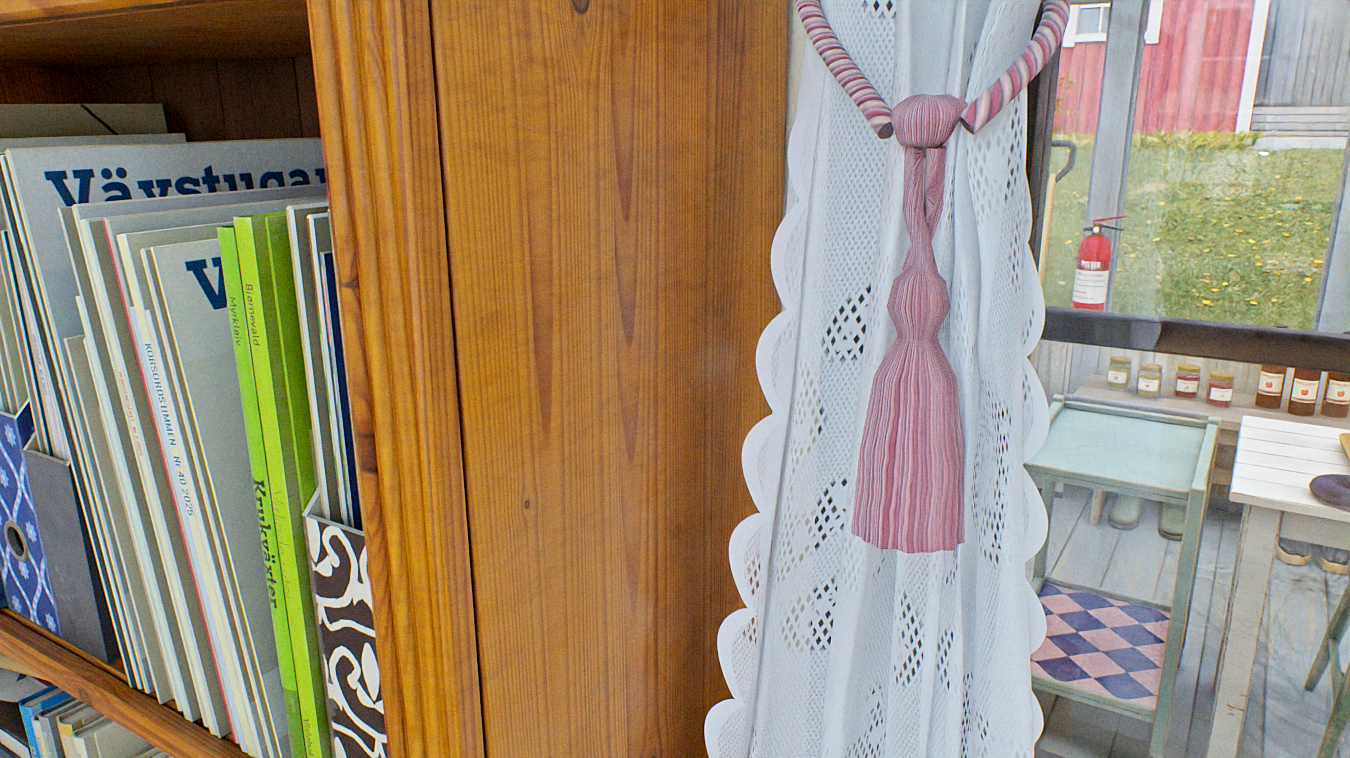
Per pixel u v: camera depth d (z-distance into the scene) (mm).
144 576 511
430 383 330
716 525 533
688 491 500
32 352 550
